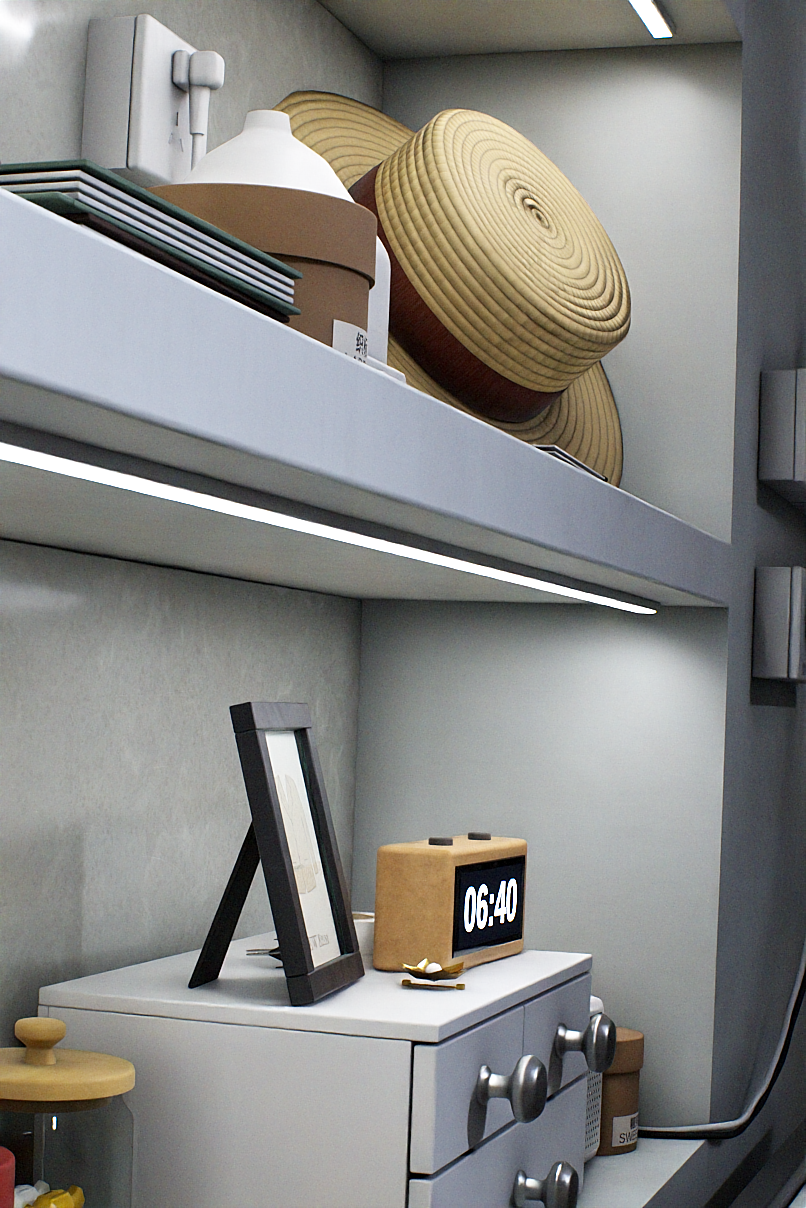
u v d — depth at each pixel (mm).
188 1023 1029
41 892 1104
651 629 1512
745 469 1552
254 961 1198
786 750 1794
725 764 1498
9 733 1068
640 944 1503
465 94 1575
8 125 1049
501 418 1365
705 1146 1470
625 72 1538
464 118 1365
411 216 1312
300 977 1029
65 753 1128
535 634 1538
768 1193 1394
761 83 1598
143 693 1219
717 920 1487
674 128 1525
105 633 1170
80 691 1143
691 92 1522
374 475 756
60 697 1121
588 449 1435
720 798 1491
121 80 1120
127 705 1199
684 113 1523
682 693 1503
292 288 798
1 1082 940
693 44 1523
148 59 1118
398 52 1573
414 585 1365
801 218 1819
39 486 777
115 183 610
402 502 793
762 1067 1720
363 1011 1023
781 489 1669
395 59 1594
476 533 922
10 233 500
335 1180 1002
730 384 1503
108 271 550
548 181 1403
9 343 501
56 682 1116
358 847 1571
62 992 1051
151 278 576
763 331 1622
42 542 1084
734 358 1503
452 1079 1015
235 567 1241
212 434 619
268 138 991
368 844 1569
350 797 1562
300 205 798
